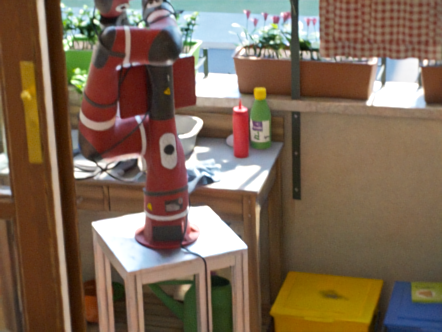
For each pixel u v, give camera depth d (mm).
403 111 4503
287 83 4606
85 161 4522
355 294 4558
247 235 4335
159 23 3718
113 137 3898
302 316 4448
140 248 3998
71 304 2668
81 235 5017
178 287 4821
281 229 4754
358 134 4591
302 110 4591
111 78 3703
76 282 2658
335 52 4191
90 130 3844
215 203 4328
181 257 3932
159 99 3872
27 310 2647
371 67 4504
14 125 2495
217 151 4570
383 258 4747
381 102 4540
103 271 4217
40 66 2435
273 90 4632
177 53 3670
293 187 4719
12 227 5078
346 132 4599
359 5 4106
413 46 4140
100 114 3793
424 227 4663
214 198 4322
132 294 3889
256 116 4527
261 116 4524
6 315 4689
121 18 4097
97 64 3669
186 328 4616
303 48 4603
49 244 2576
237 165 4446
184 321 4624
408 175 4603
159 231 3994
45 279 2609
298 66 4542
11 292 4647
